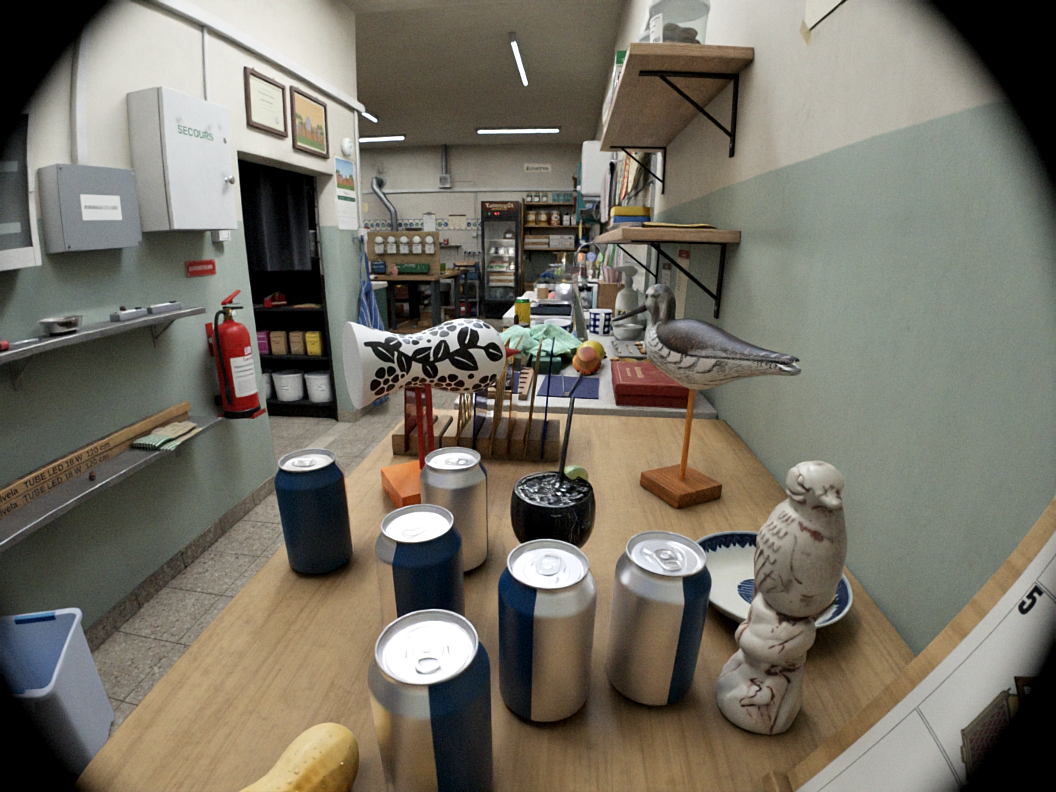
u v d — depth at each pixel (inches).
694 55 32.17
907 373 17.01
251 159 90.58
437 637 10.66
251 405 79.89
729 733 12.92
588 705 13.99
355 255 132.58
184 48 64.76
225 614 17.14
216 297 78.97
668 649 12.92
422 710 9.25
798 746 12.35
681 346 23.43
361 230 132.71
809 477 11.24
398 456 30.84
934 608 14.74
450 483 18.32
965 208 13.77
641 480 27.18
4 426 44.50
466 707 9.56
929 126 15.13
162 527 68.57
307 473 18.18
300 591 18.59
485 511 19.63
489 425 32.24
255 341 90.54
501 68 176.12
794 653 12.07
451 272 238.03
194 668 14.65
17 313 45.36
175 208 60.92
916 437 16.40
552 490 16.97
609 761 12.26
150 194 59.93
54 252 48.00
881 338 18.67
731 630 16.79
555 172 321.08
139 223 57.97
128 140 57.81
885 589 17.57
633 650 13.32
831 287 22.69
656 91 40.81
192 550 74.62
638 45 32.33
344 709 13.66
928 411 15.81
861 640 15.96
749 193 33.82
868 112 18.91
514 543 21.92
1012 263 11.96
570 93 206.57
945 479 14.80
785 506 12.16
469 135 292.52
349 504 25.08
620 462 30.23
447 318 251.70
